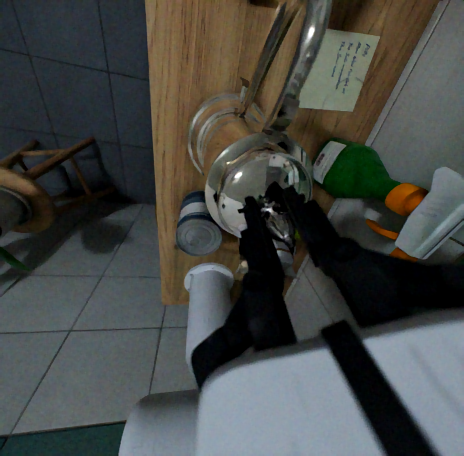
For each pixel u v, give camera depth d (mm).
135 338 542
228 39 241
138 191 1147
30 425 378
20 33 732
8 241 759
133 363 492
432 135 244
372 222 232
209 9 224
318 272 443
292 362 55
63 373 452
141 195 1164
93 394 431
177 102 272
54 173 1031
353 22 247
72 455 357
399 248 196
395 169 287
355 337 51
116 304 617
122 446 210
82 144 886
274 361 58
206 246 298
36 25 726
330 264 76
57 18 722
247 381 58
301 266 514
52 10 710
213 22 231
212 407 59
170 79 256
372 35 256
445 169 173
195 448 211
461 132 217
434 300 60
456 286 58
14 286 609
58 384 435
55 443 365
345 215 375
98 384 446
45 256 729
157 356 514
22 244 758
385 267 67
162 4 218
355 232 349
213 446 53
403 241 192
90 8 719
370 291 61
